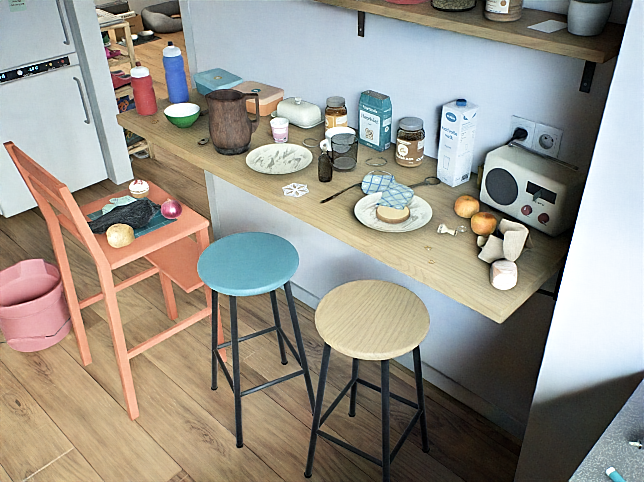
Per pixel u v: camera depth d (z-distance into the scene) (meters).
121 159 3.636
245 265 1.919
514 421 2.125
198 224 2.093
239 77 2.316
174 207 2.081
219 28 2.375
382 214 1.595
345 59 1.985
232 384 2.083
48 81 3.210
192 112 2.146
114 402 2.320
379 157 1.896
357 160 1.889
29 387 2.392
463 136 1.663
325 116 1.994
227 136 1.882
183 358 2.498
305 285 2.713
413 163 1.833
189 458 2.112
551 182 1.460
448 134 1.679
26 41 3.062
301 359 2.099
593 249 1.170
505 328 1.989
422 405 1.968
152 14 6.111
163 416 2.261
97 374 2.438
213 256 1.959
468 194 1.708
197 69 2.592
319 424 1.942
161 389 2.366
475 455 2.098
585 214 1.151
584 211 1.150
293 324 2.020
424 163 1.863
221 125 1.869
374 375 2.400
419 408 1.980
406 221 1.591
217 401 2.312
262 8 2.159
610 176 1.088
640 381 1.222
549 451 1.479
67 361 2.500
